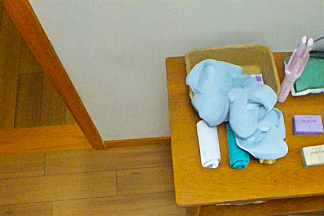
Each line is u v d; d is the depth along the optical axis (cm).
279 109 121.5
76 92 142.2
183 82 122.4
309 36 124.0
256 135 109.6
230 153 111.5
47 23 105.3
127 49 121.5
